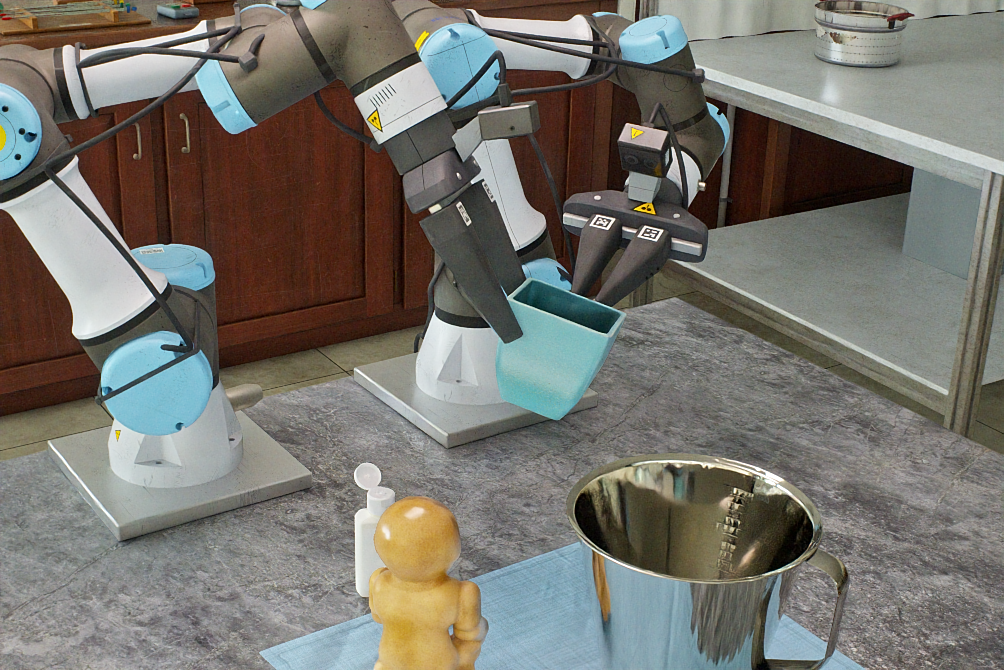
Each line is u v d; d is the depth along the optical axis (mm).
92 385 3451
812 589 1237
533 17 3728
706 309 4108
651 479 1046
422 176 1097
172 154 3290
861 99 3274
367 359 3715
